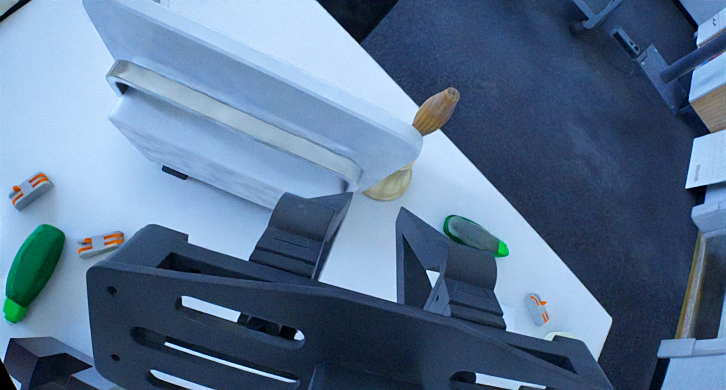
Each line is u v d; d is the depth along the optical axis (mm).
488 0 1871
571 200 1573
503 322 108
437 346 82
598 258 1518
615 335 1410
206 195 336
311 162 227
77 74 325
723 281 1612
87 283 80
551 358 102
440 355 83
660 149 2055
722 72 2076
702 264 1822
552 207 1512
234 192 325
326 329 81
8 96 291
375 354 83
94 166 306
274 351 84
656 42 2630
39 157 289
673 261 1739
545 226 1460
